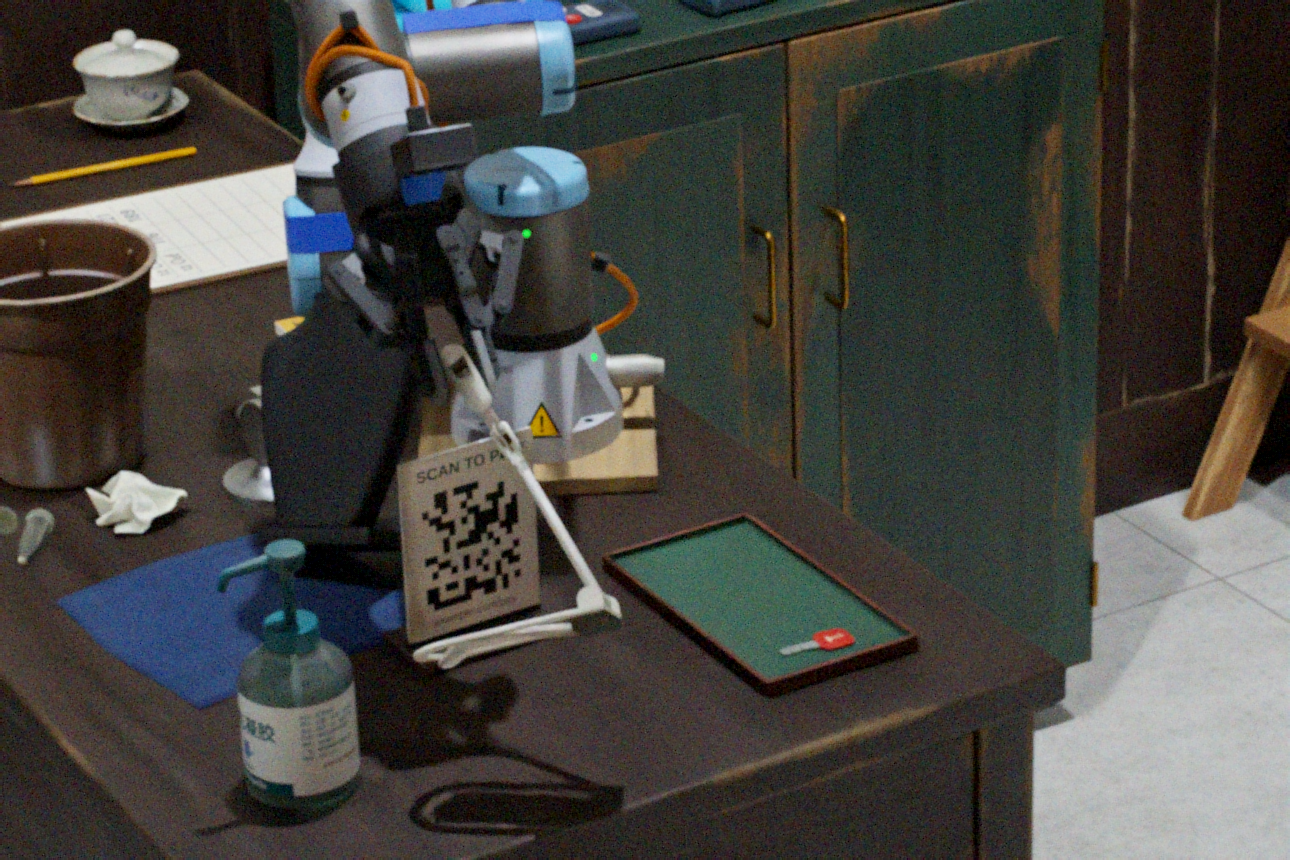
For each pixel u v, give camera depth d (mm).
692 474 2799
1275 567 4322
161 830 2371
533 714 2486
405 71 2357
